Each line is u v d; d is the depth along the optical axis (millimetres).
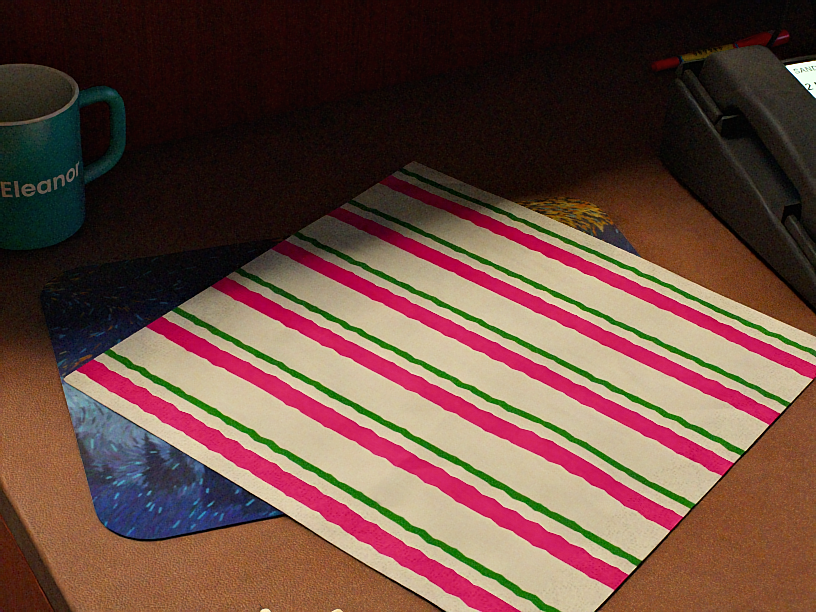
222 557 784
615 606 768
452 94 1187
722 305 977
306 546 793
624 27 1296
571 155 1121
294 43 1130
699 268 1011
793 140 983
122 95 1078
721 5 1343
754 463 859
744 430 878
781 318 970
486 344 932
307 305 956
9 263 982
